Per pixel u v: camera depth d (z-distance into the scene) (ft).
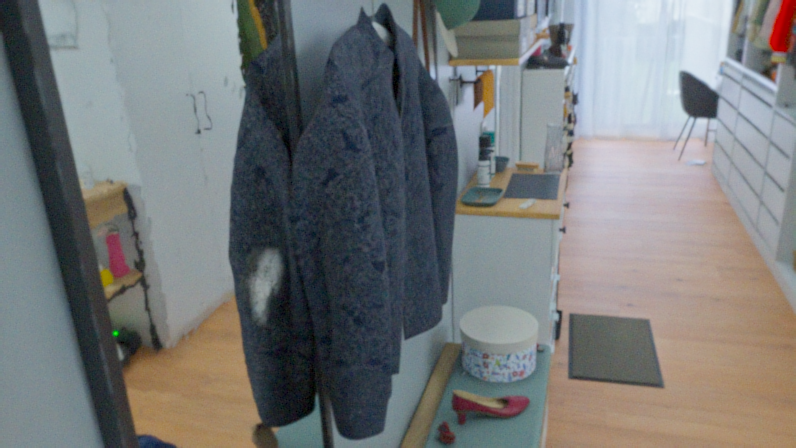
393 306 4.148
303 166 3.294
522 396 6.161
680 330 10.281
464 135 8.168
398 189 3.927
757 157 13.634
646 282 11.977
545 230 7.325
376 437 5.242
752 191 13.998
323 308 3.614
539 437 5.783
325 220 3.416
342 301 3.439
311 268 3.498
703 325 10.397
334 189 3.330
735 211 15.363
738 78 15.860
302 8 3.492
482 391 6.401
